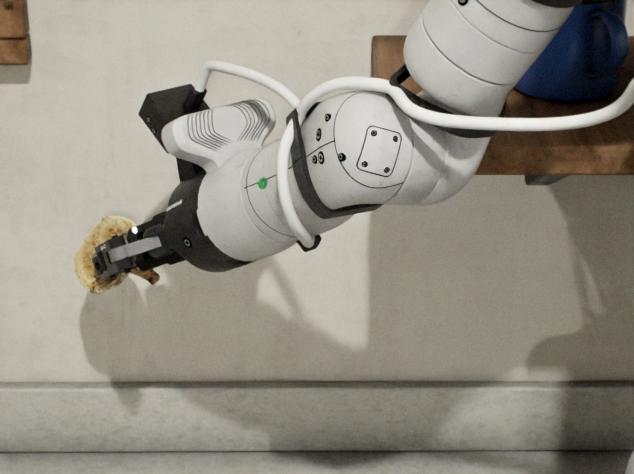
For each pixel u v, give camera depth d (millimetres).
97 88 1211
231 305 1309
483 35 833
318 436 1357
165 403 1337
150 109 1079
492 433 1358
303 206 952
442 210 1269
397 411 1345
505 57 841
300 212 961
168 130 1028
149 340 1325
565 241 1284
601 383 1344
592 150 1002
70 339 1323
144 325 1317
